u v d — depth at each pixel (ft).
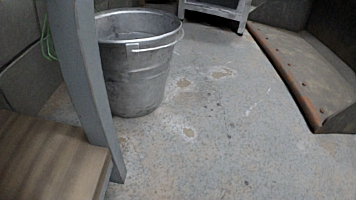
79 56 0.514
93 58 0.584
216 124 1.740
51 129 0.887
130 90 1.431
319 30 3.767
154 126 1.657
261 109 1.963
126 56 1.127
